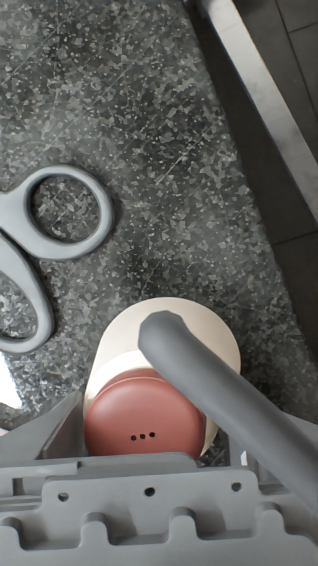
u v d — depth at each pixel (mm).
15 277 364
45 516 198
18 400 379
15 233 361
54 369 376
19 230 361
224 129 356
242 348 368
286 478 113
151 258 366
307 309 1263
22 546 194
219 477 197
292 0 1209
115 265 368
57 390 377
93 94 359
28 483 211
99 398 265
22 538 197
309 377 367
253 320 366
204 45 1228
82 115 361
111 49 356
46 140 363
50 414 260
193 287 366
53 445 233
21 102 362
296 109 1228
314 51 1216
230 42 1089
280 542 193
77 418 276
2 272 364
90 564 193
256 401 113
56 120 362
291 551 193
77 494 197
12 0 357
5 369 378
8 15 358
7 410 380
